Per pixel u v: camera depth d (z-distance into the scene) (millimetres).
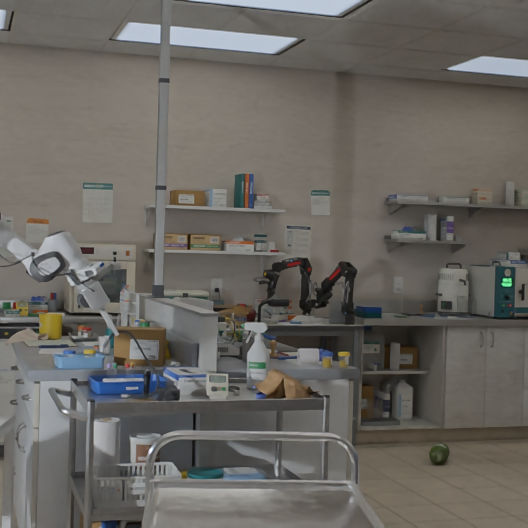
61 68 6853
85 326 4829
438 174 7730
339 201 7484
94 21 5992
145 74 7029
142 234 7036
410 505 5336
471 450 6880
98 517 3060
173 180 7099
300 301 7199
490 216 7872
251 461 3839
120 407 3075
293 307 7383
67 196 6875
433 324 7012
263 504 2392
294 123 7369
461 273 7457
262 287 7309
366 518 2293
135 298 4887
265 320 6635
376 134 7568
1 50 6731
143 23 6008
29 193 6798
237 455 3822
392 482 5856
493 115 7869
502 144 7896
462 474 6122
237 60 7108
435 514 5166
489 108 7858
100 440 3370
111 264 3252
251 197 7057
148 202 7046
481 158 7841
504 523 5030
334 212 7473
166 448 3753
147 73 7033
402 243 7644
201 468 3332
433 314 7383
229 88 7215
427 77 7578
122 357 3822
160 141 4755
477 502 5440
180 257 7121
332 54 6793
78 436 3653
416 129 7669
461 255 7799
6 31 6371
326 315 7463
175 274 7111
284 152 7348
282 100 7338
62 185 6864
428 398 7290
